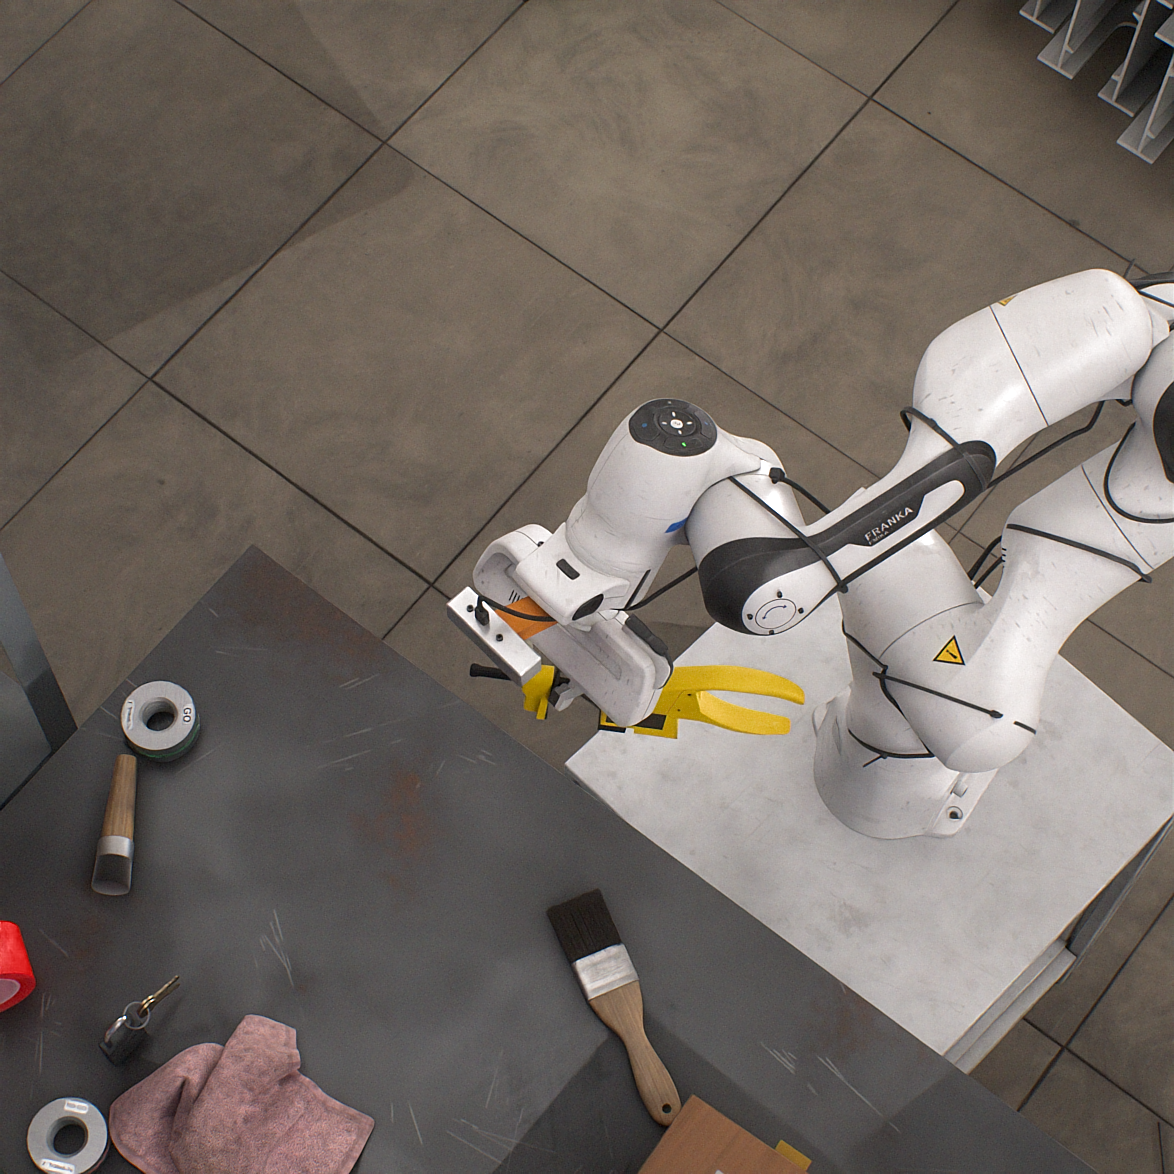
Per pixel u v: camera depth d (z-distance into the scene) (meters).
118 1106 2.232
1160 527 2.138
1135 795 2.542
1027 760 2.557
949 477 2.039
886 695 2.246
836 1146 2.240
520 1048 2.274
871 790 2.454
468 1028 2.281
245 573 2.470
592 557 2.110
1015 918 2.487
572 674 2.207
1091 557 2.151
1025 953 2.472
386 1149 2.234
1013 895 2.497
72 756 2.388
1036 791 2.543
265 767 2.385
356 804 2.371
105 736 2.397
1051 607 2.168
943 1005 2.449
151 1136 2.223
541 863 2.348
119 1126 2.215
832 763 2.497
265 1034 2.247
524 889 2.337
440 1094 2.256
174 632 2.443
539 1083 2.261
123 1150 2.215
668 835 2.519
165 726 2.402
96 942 2.312
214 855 2.348
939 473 2.034
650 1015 2.288
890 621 2.212
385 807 2.370
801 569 2.044
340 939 2.315
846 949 2.472
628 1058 2.271
